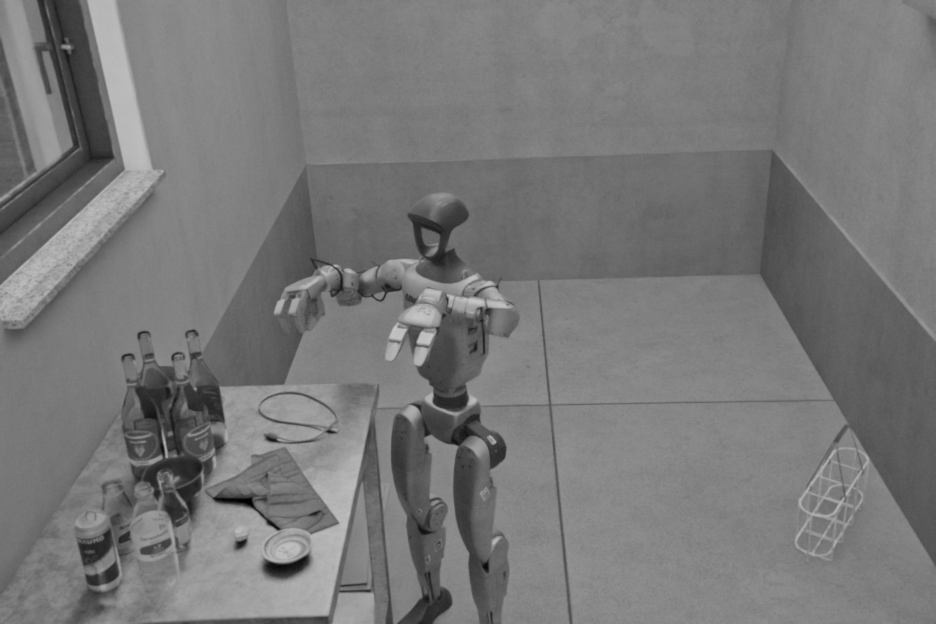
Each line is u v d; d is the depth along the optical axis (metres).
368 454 2.532
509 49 4.570
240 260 3.595
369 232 4.953
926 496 3.139
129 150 2.723
